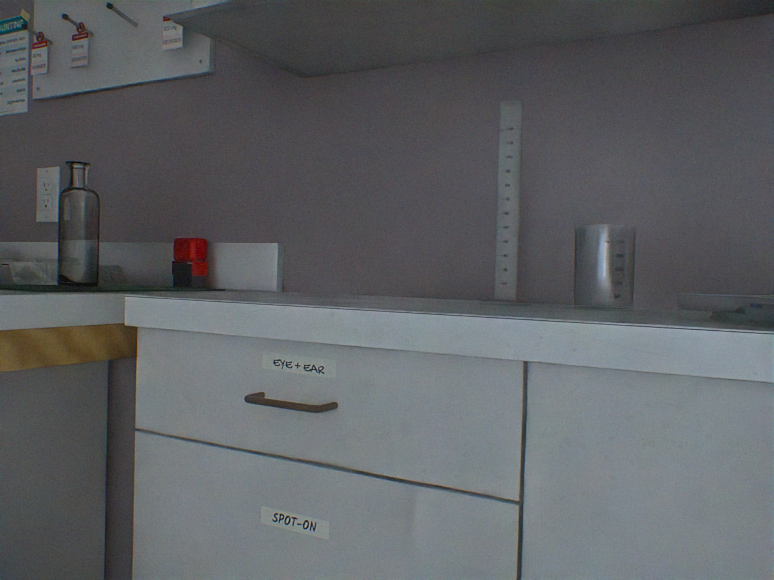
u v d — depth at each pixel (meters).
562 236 0.940
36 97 1.467
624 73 0.900
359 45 0.972
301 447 0.745
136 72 1.319
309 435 0.739
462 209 1.011
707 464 0.551
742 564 0.540
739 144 0.836
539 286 0.956
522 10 0.828
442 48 0.975
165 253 1.277
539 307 0.817
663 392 0.567
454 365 0.657
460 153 1.012
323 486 0.731
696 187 0.859
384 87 1.074
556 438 0.610
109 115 1.379
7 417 1.186
